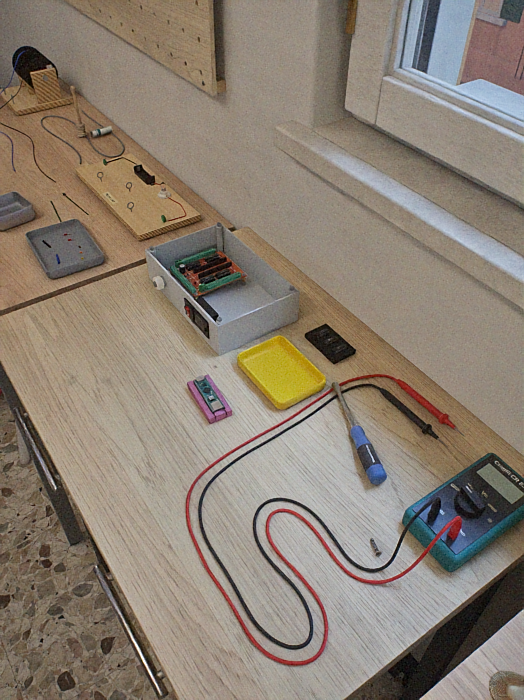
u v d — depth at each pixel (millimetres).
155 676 624
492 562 639
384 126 753
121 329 895
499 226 662
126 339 880
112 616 1365
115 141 1380
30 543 1490
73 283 1005
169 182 1248
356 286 890
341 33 771
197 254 984
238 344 866
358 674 559
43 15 1579
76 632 1339
